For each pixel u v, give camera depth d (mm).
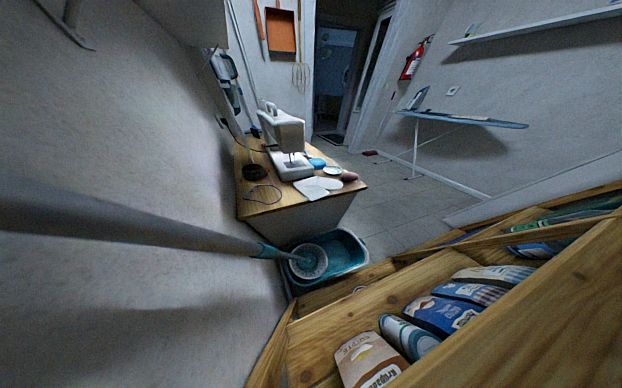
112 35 204
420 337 240
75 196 55
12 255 70
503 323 129
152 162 183
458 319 253
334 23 1993
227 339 190
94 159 121
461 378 104
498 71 1063
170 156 225
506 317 132
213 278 211
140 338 104
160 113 245
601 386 101
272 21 894
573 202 623
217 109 848
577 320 130
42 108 102
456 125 1387
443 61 1307
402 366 211
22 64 100
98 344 85
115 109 160
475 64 1148
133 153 161
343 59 5017
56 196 50
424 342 235
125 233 67
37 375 65
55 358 70
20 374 62
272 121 369
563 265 171
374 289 402
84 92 134
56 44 127
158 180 181
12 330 63
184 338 135
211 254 229
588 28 763
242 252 162
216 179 381
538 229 321
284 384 299
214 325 177
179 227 92
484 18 1035
